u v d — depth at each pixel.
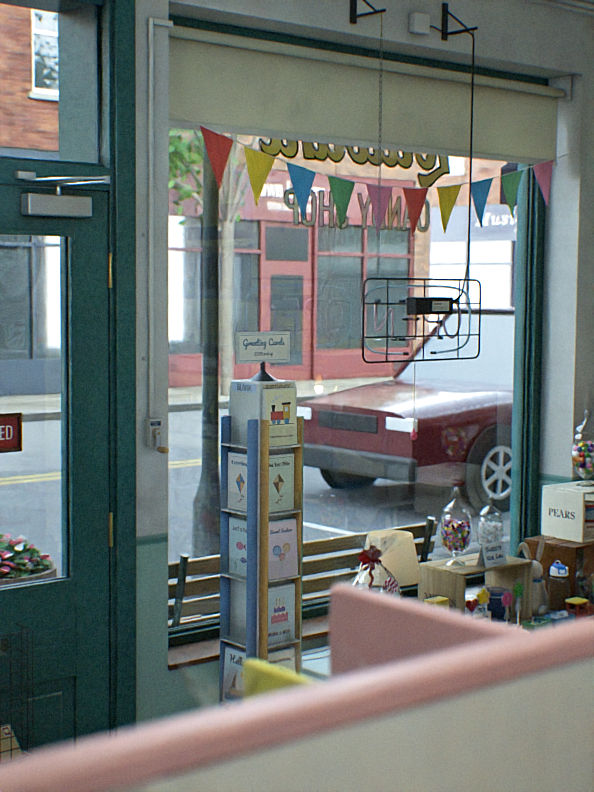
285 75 4.809
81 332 4.216
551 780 0.995
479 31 5.310
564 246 5.862
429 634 1.159
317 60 4.903
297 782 0.828
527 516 6.019
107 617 4.352
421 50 5.203
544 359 5.974
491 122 5.540
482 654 0.944
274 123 4.791
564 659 0.992
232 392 4.293
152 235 4.346
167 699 4.530
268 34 4.849
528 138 5.699
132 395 4.333
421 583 5.232
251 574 4.226
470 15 5.270
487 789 0.947
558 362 5.916
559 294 5.894
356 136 5.054
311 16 4.740
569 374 5.874
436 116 5.327
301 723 0.824
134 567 4.384
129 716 4.411
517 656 0.956
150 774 0.752
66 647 4.259
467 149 5.457
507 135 5.611
